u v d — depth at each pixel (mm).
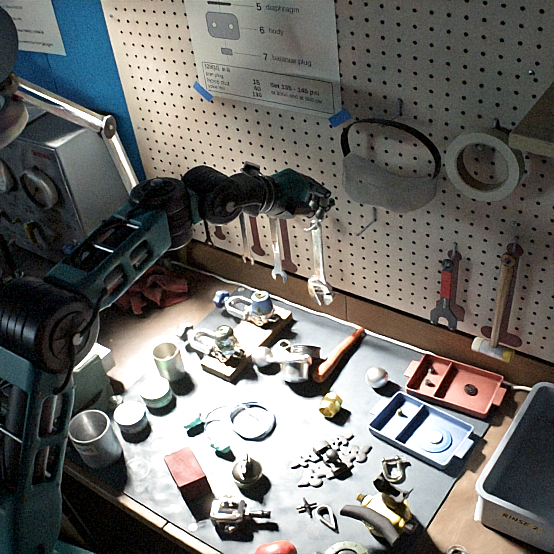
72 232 1537
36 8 1397
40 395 749
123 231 846
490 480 1032
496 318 1122
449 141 1008
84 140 1412
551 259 1032
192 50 1188
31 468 769
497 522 1005
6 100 892
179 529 1086
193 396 1312
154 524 1099
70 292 760
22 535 776
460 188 986
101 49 1366
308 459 1168
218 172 932
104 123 1235
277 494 1122
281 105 1152
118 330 1484
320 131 1142
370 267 1284
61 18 1375
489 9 837
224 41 1131
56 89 1548
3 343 758
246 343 1383
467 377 1277
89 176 1459
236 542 1056
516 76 881
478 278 1145
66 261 809
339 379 1312
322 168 1194
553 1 781
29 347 724
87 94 1491
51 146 1365
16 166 1501
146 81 1310
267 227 1383
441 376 1286
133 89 1348
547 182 952
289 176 1002
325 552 966
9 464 781
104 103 1477
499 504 954
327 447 1177
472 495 1083
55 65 1491
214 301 1466
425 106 993
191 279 1599
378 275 1285
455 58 913
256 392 1306
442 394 1251
